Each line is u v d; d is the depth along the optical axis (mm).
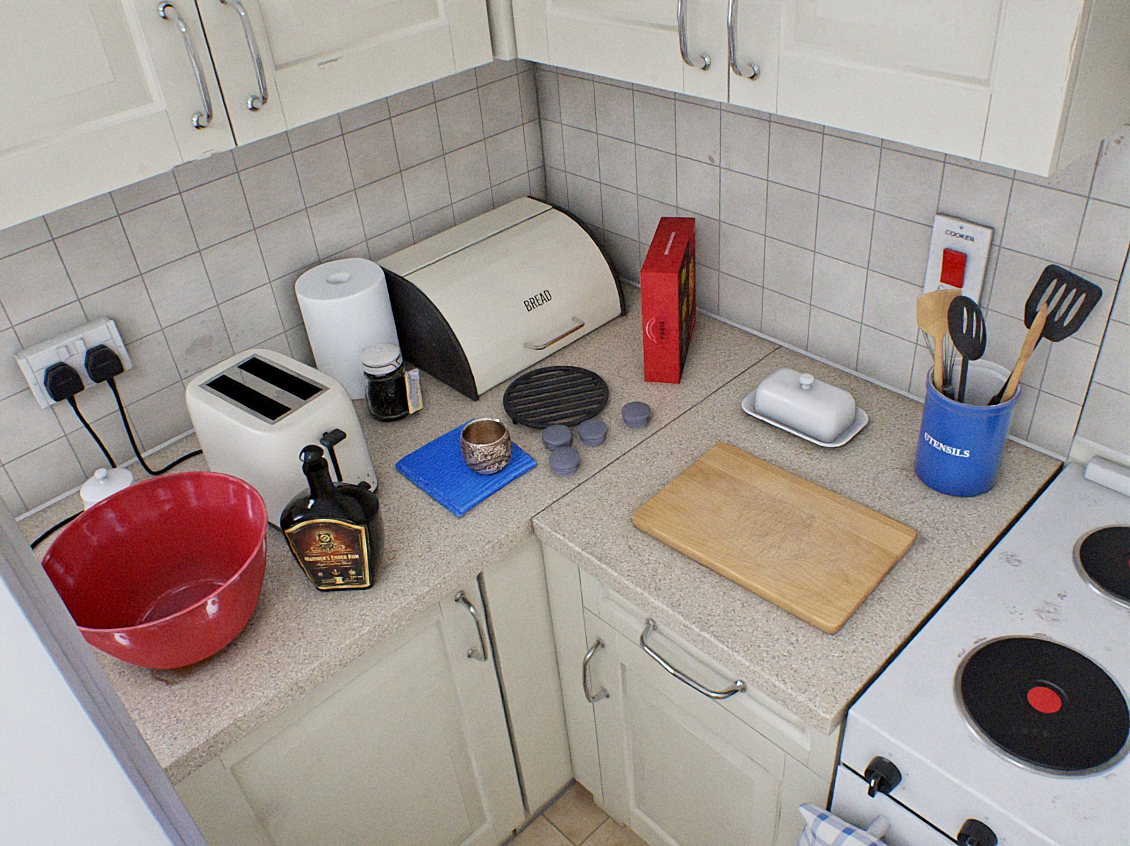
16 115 962
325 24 1163
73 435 1456
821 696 1067
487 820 1698
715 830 1487
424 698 1416
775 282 1620
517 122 1841
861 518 1273
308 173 1568
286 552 1337
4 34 924
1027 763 967
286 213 1568
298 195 1571
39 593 747
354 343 1578
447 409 1595
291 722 1233
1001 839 953
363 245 1702
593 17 1224
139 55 1029
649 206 1763
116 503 1236
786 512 1295
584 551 1291
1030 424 1376
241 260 1544
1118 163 1116
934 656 1096
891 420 1472
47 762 839
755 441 1457
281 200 1552
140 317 1460
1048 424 1354
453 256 1665
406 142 1680
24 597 732
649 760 1547
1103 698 1018
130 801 925
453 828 1618
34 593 744
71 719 840
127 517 1249
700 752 1399
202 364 1568
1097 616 1121
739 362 1640
